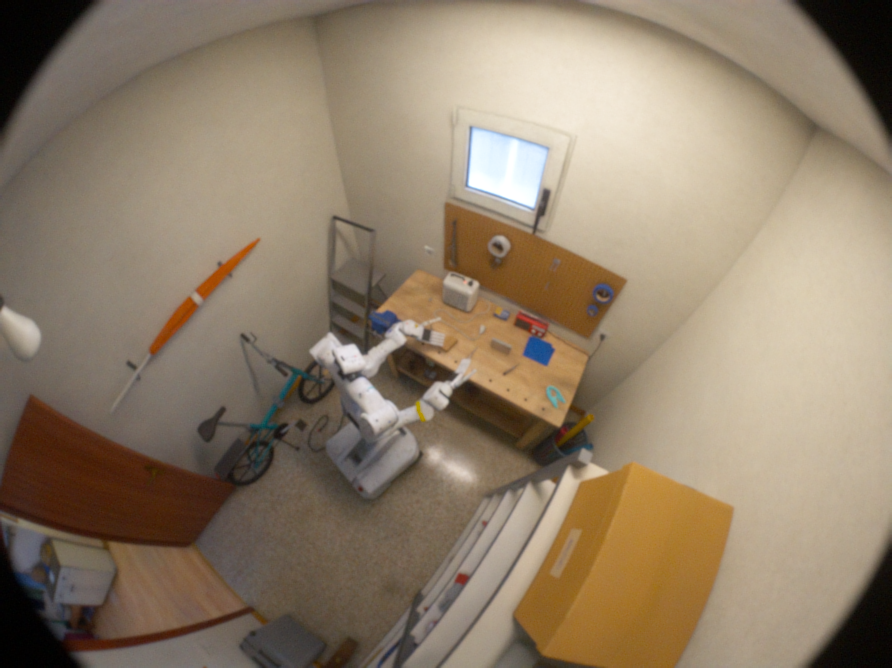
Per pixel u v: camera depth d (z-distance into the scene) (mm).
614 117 822
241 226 1434
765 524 303
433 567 1866
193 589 1431
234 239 1434
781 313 523
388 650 1076
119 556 1314
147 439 1260
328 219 2054
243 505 2003
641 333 1539
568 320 1802
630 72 638
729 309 868
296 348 2434
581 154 1031
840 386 229
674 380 1163
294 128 1355
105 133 441
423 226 1917
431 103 1178
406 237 2095
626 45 558
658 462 956
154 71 459
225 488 1946
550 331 2007
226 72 776
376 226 2175
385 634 1520
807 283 408
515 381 1779
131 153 623
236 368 1882
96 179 520
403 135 1413
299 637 1275
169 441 1449
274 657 931
